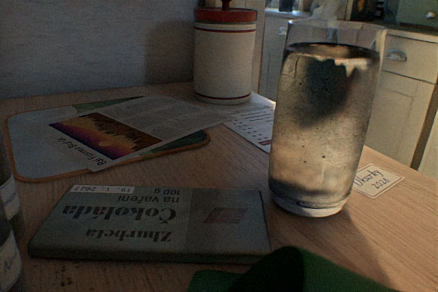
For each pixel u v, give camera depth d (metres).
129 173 0.314
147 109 0.462
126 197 0.259
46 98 0.503
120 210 0.244
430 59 1.327
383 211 0.272
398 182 0.314
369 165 0.342
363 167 0.338
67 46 0.511
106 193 0.263
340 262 0.220
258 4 0.625
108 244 0.212
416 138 1.442
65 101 0.493
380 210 0.273
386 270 0.214
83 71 0.536
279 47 2.140
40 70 0.507
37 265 0.209
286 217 0.261
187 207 0.249
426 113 1.385
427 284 0.204
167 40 0.578
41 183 0.294
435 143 1.287
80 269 0.208
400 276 0.210
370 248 0.233
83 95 0.521
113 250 0.210
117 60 0.553
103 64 0.546
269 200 0.281
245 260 0.212
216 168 0.327
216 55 0.469
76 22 0.504
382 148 1.605
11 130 0.385
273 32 2.166
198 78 0.501
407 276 0.210
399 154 1.528
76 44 0.516
